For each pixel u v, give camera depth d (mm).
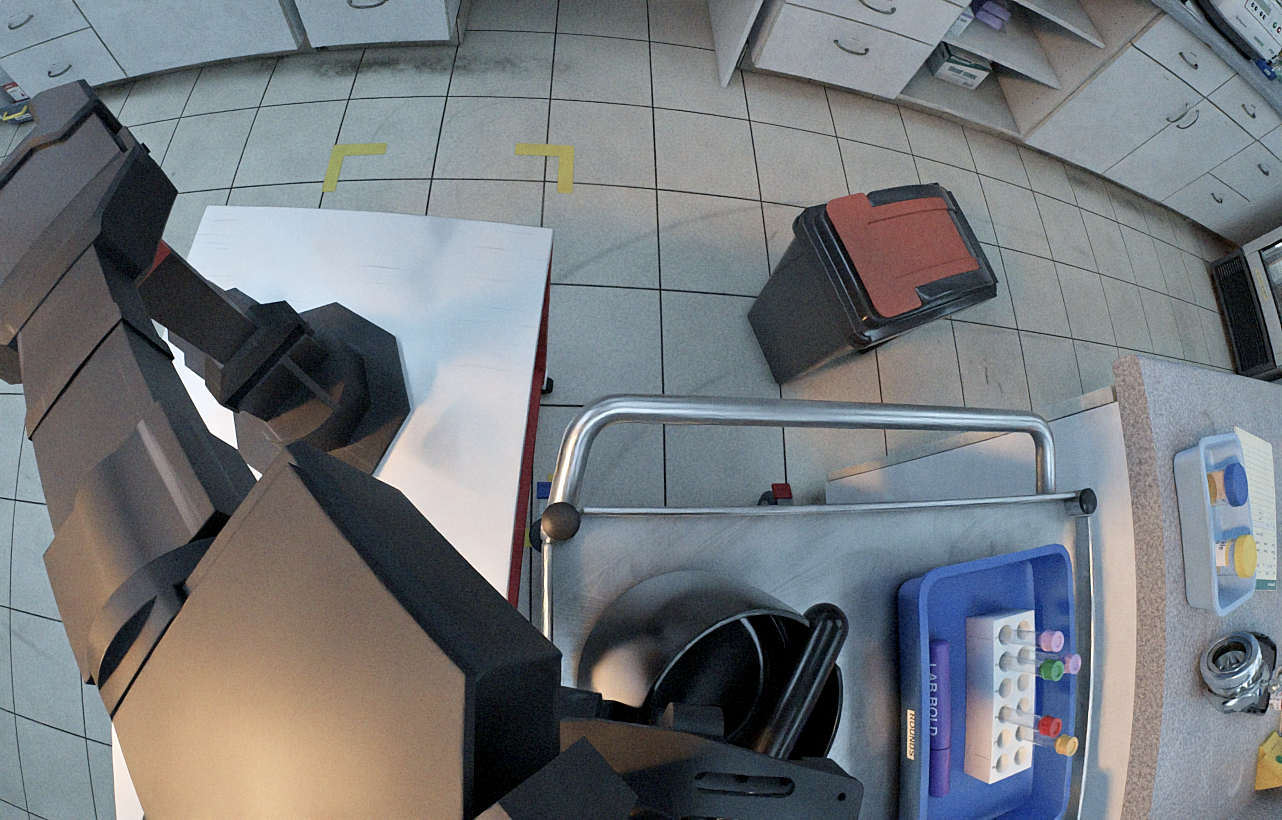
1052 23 1318
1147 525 436
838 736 374
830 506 392
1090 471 523
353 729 55
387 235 618
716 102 1544
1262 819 319
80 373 102
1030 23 1417
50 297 120
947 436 1408
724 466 1303
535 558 1202
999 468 683
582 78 1499
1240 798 366
